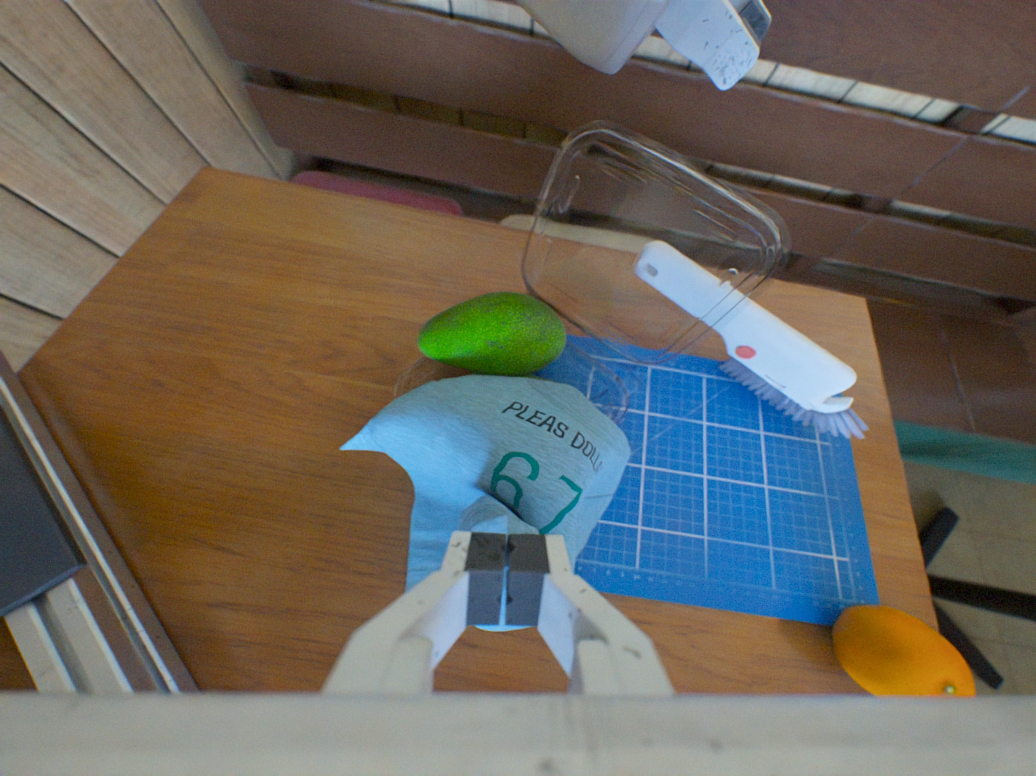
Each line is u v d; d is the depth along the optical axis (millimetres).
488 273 305
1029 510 1075
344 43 487
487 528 112
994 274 657
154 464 220
